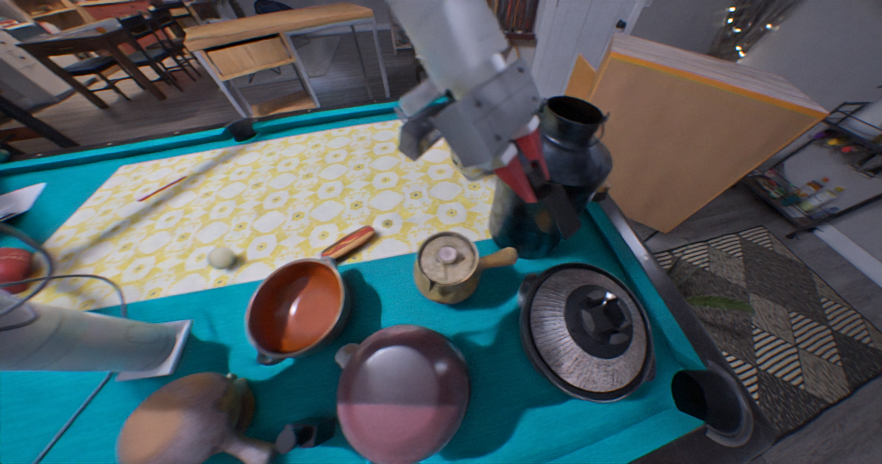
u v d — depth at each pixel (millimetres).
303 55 3533
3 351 214
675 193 1058
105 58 2382
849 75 1333
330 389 384
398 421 241
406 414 246
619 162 1094
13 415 314
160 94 2566
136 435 232
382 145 795
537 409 379
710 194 973
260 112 1472
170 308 443
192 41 903
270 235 566
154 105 2536
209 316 440
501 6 1446
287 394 373
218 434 273
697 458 305
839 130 1245
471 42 156
